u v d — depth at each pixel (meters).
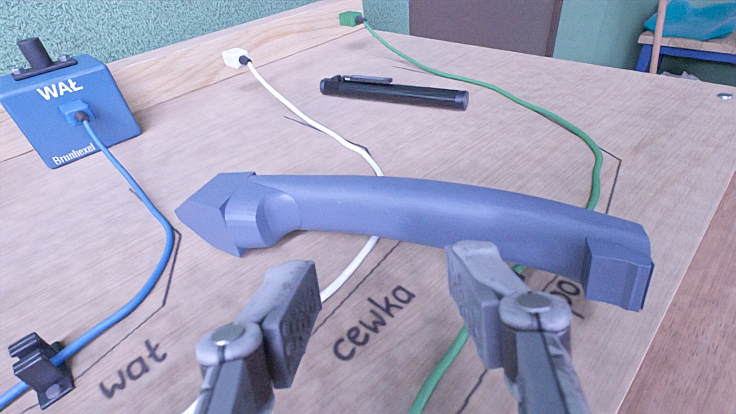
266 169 0.279
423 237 0.172
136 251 0.223
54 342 0.176
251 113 0.361
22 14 0.346
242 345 0.069
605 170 0.237
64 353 0.166
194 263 0.210
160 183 0.279
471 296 0.082
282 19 0.464
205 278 0.200
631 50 1.799
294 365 0.081
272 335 0.076
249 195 0.193
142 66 0.380
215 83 0.437
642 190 0.219
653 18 1.694
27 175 0.310
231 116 0.360
